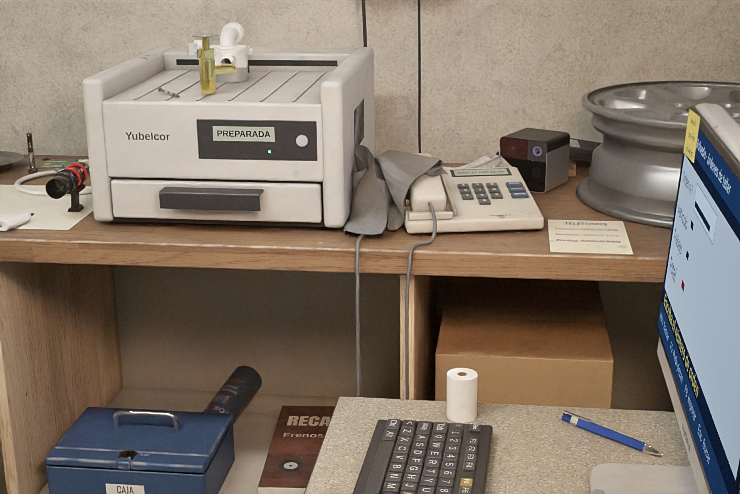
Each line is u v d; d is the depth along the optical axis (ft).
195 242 4.892
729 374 3.053
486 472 4.015
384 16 6.124
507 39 6.076
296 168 4.929
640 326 6.398
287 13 6.188
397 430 4.297
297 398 6.765
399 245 4.819
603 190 5.328
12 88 6.529
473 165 5.631
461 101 6.211
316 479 4.071
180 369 6.865
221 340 6.769
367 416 4.557
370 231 4.900
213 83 5.049
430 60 6.164
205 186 4.995
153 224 5.167
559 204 5.423
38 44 6.427
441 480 3.925
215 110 4.896
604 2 5.951
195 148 4.961
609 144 5.351
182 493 5.453
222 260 4.876
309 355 6.724
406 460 4.081
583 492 3.963
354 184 5.158
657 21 5.945
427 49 6.148
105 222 5.207
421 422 4.356
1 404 5.357
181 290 6.703
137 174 5.034
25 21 6.396
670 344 4.022
